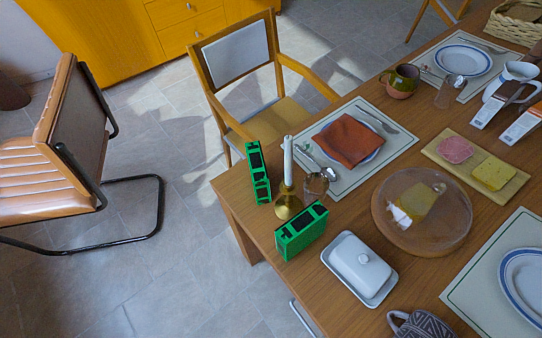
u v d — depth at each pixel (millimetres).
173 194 1768
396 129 1017
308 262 773
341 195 877
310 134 1013
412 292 731
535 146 971
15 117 2124
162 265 1534
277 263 773
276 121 1460
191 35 2373
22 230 1662
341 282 745
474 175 885
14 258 1581
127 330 1376
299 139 1001
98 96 1282
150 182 1817
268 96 2231
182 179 1826
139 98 2233
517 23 1217
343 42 2587
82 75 1181
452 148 945
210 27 2433
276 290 1456
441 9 2074
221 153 1935
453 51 1227
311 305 717
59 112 979
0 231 1665
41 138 908
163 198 1753
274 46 1371
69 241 1619
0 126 2076
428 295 727
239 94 2247
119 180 1795
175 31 2270
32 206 1204
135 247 1590
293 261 775
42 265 1553
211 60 1212
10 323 1427
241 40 1270
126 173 1857
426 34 2620
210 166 1878
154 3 2058
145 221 1673
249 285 1471
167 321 1391
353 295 728
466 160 929
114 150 1960
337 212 851
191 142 1990
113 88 2297
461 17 1920
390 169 932
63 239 1625
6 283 1518
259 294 1447
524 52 1227
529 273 746
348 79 2320
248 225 833
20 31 2143
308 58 2475
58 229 1658
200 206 1719
